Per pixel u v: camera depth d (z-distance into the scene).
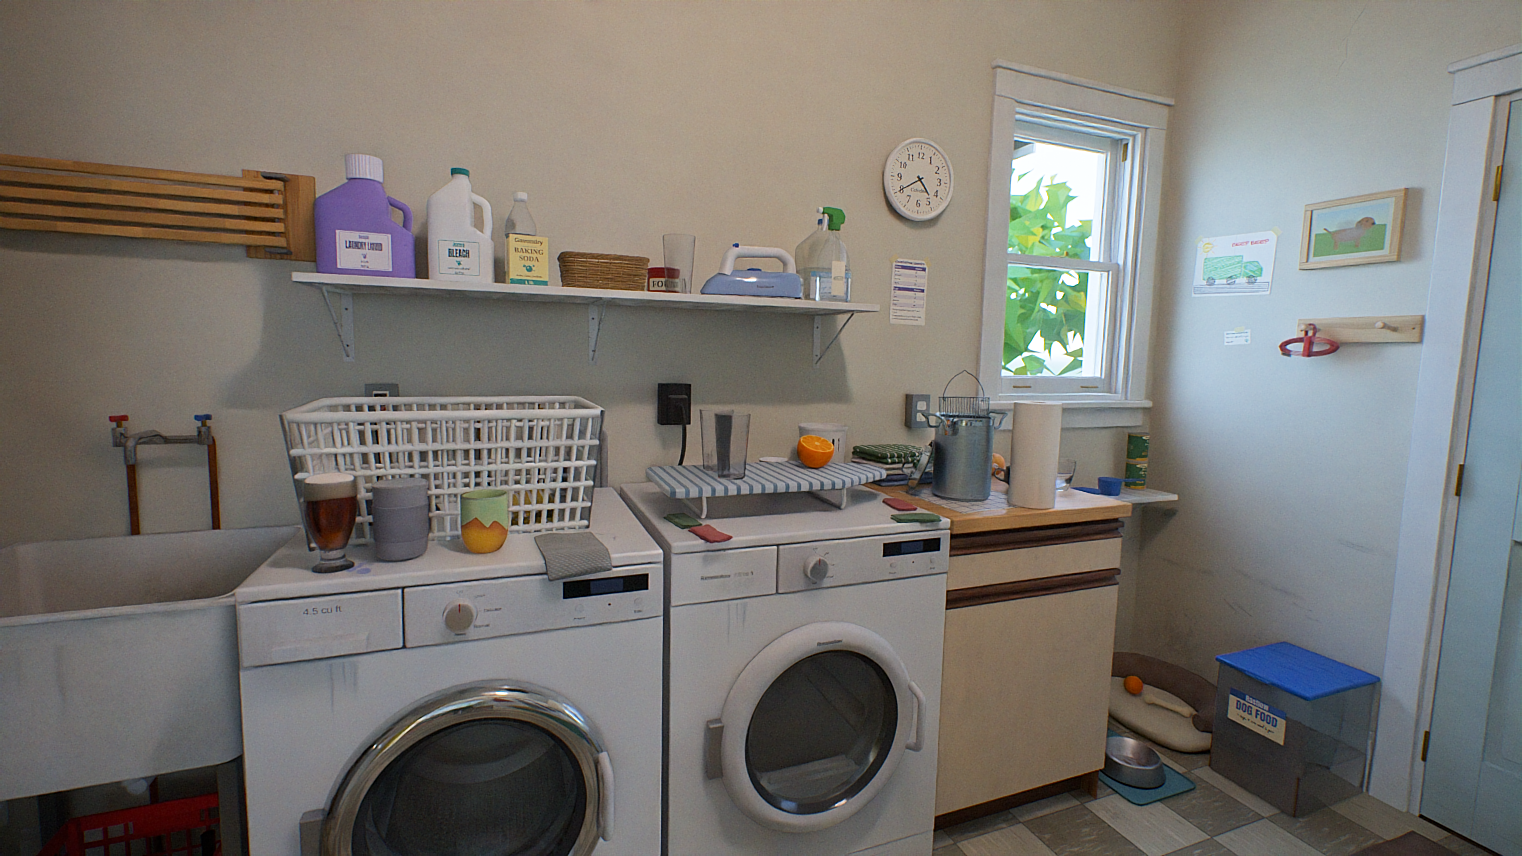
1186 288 2.565
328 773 1.114
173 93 1.478
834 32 2.043
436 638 1.151
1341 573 2.104
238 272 1.554
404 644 1.165
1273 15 2.264
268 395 1.599
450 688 1.161
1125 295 2.622
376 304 1.664
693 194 1.932
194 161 1.504
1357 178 2.050
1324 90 2.128
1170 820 1.897
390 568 1.149
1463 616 1.839
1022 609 1.767
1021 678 1.790
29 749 1.078
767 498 1.765
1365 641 2.048
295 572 1.118
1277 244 2.263
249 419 1.590
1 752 1.066
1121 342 2.642
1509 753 1.764
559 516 1.511
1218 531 2.464
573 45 1.773
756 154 1.990
